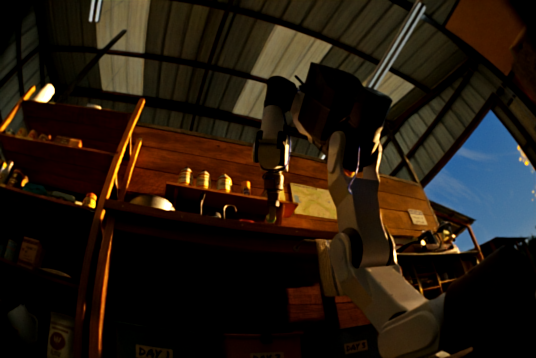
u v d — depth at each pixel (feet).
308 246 3.903
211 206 5.979
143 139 6.537
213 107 17.005
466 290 1.184
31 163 3.977
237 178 6.865
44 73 10.896
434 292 4.959
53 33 9.404
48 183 4.478
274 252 3.683
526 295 0.814
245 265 4.612
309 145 20.240
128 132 4.674
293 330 4.788
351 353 3.154
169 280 4.604
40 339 2.633
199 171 6.559
